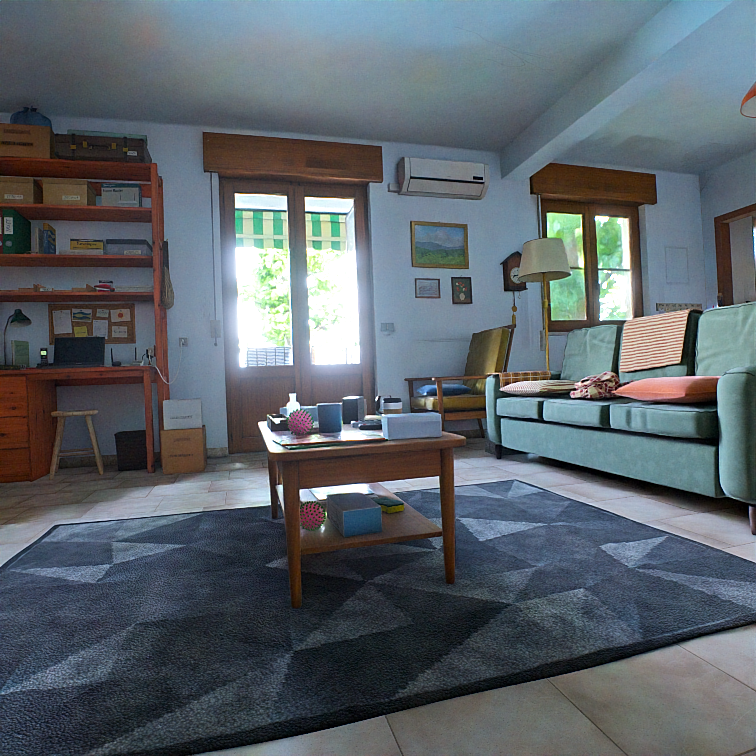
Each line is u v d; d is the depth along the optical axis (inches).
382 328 171.31
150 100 140.31
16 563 64.79
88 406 146.99
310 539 54.17
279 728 32.26
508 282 180.63
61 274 145.29
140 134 151.36
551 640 41.80
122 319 149.37
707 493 70.67
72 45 114.77
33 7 101.75
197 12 106.95
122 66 124.09
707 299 209.63
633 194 197.71
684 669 36.80
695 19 102.06
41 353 138.81
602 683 35.79
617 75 125.03
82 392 146.58
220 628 46.18
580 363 125.25
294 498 49.61
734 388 64.88
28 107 137.36
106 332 148.17
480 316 181.49
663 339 100.16
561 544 65.24
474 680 36.74
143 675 38.73
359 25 113.78
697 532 67.52
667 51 109.84
